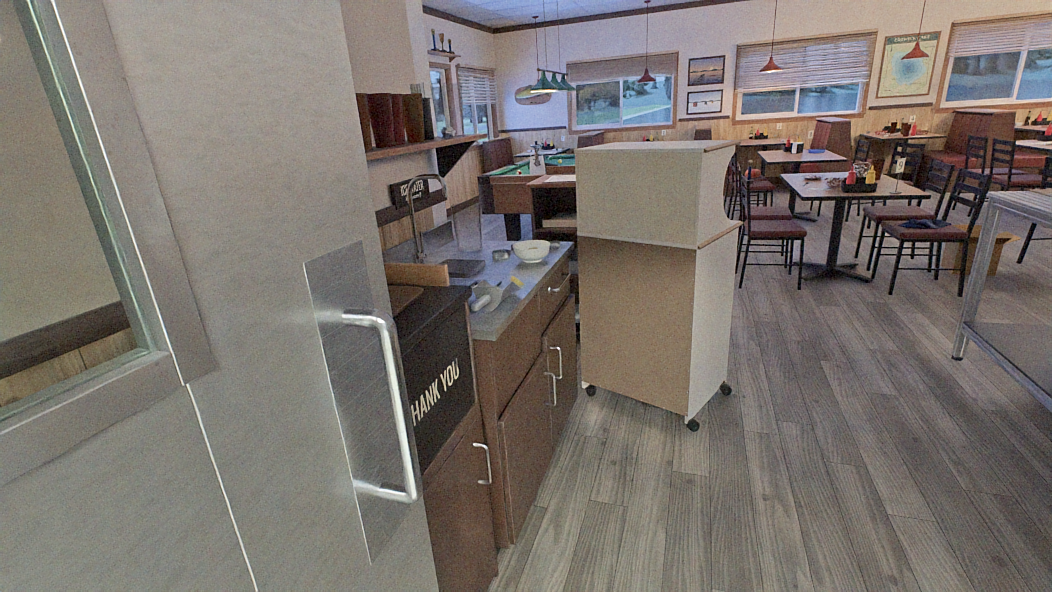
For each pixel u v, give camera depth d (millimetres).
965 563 1627
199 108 405
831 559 1676
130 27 354
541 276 1818
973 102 7473
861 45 7553
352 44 1724
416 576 777
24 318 913
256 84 456
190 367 405
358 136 594
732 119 8474
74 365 990
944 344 2979
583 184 2305
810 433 2298
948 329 3154
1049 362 2274
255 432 474
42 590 322
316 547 561
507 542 1675
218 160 424
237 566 463
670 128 8830
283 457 509
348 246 585
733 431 2351
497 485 1601
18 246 899
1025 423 2256
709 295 2242
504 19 8436
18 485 308
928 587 1559
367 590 657
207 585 434
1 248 878
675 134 8848
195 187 406
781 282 4139
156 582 392
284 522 514
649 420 2479
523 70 9297
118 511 363
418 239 2134
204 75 408
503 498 1612
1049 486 1904
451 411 1316
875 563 1651
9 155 882
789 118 8197
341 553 603
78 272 989
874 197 3462
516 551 1798
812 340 3146
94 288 1017
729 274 2393
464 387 1386
